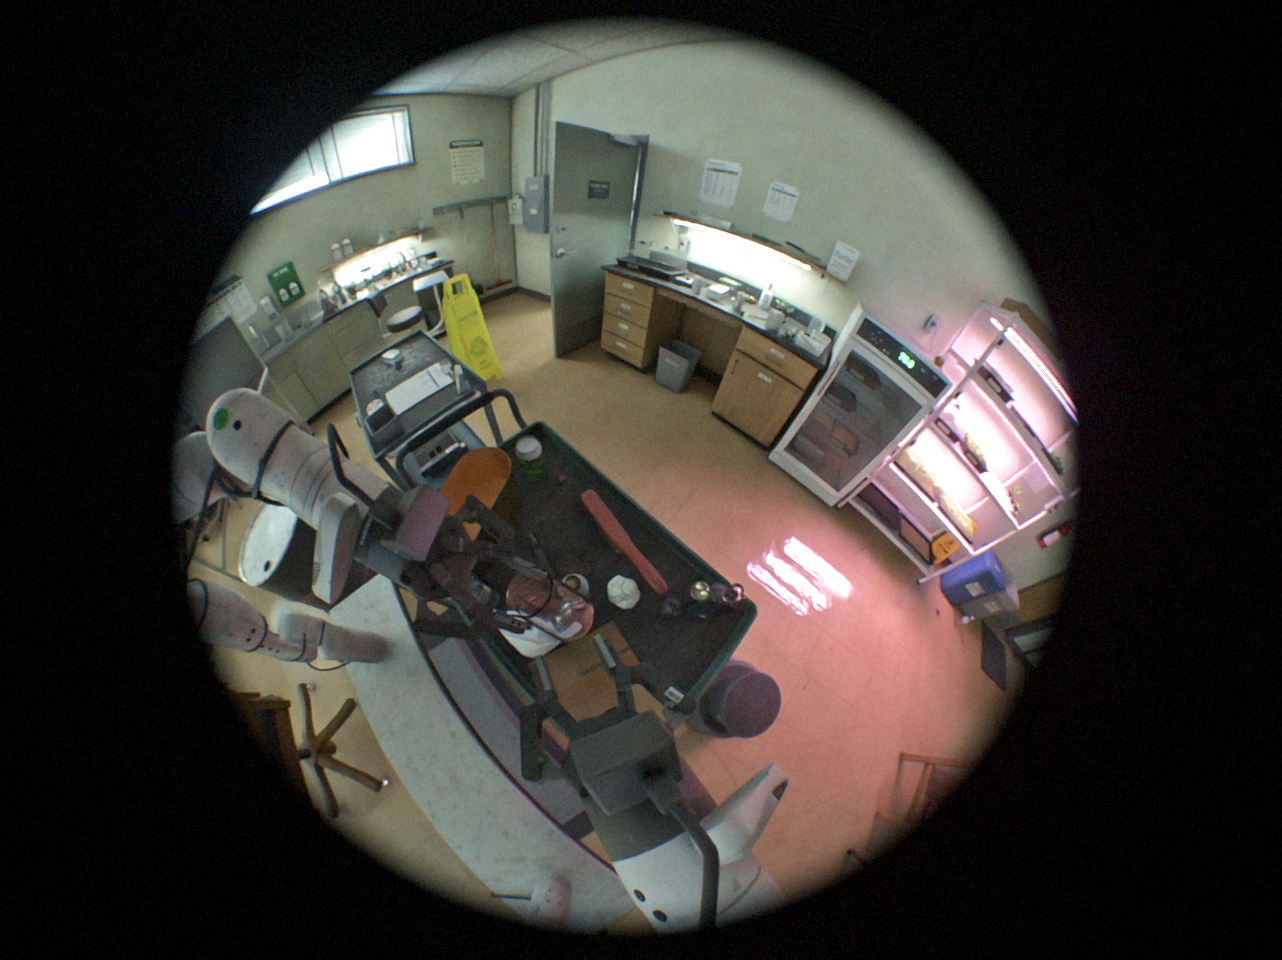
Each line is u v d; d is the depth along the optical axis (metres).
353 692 0.744
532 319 2.948
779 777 0.082
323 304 1.308
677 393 2.315
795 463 1.805
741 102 0.677
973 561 1.116
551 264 1.720
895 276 0.936
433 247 2.116
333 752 0.462
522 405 2.045
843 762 0.745
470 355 1.840
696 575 0.633
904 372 0.923
